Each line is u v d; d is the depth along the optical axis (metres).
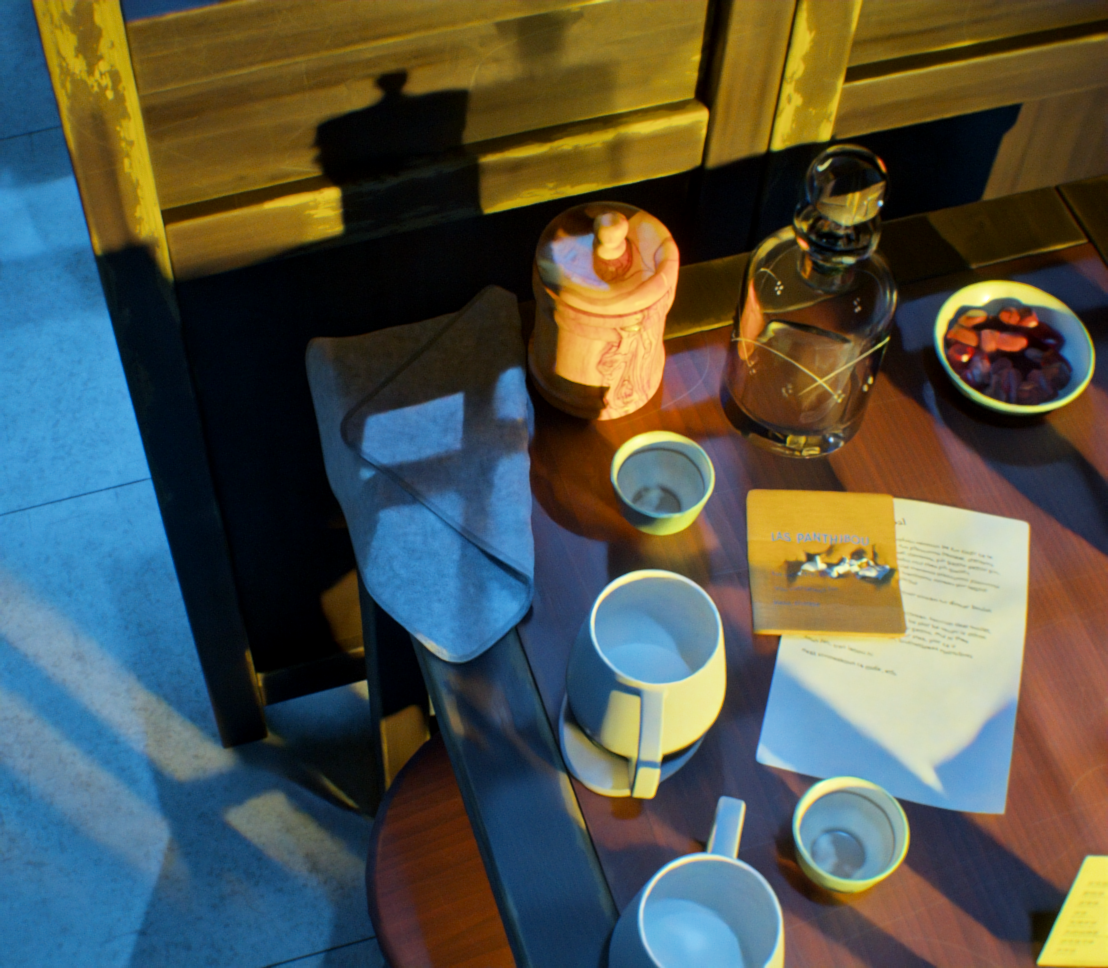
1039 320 1.174
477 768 1.007
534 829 0.987
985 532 1.098
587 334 1.066
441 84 1.154
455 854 1.275
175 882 1.731
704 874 0.916
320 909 1.718
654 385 1.147
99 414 2.042
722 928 0.942
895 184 1.389
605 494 1.112
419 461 1.117
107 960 1.686
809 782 1.005
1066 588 1.077
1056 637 1.058
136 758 1.804
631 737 0.967
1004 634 1.056
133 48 1.030
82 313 2.125
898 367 1.170
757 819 0.992
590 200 1.297
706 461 1.072
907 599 1.071
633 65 1.192
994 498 1.113
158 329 1.239
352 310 1.321
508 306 1.179
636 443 1.083
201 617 1.579
